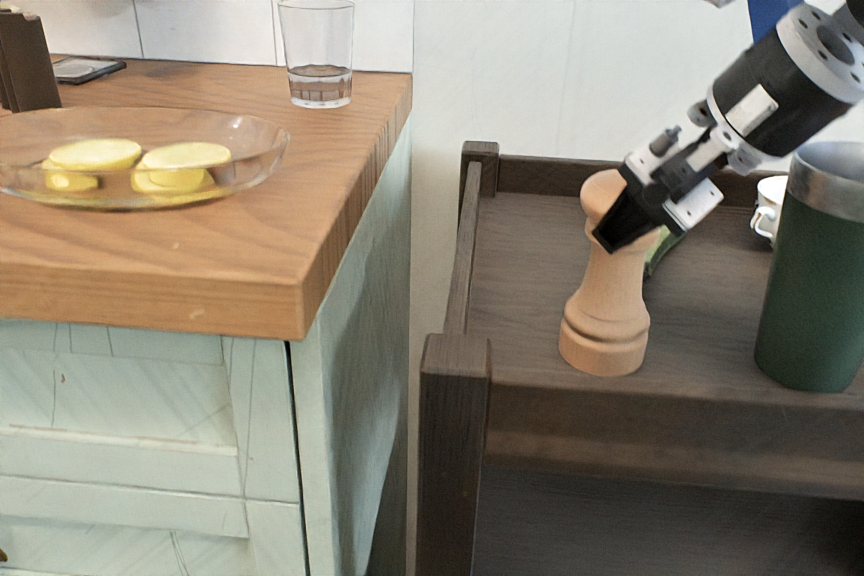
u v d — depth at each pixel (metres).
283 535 0.491
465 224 0.582
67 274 0.361
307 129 0.567
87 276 0.361
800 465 0.407
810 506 0.769
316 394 0.424
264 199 0.438
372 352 0.610
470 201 0.626
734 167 0.355
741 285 0.587
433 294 0.895
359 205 0.496
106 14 0.750
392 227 0.680
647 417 0.401
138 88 0.663
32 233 0.386
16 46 0.523
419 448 0.419
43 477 0.490
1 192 0.435
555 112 0.764
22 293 0.370
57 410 0.463
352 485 0.556
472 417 0.402
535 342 0.502
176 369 0.435
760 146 0.346
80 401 0.457
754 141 0.345
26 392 0.458
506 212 0.706
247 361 0.416
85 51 0.772
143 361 0.435
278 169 0.485
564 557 0.700
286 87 0.684
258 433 0.445
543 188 0.746
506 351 0.491
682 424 0.401
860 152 0.448
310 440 0.443
